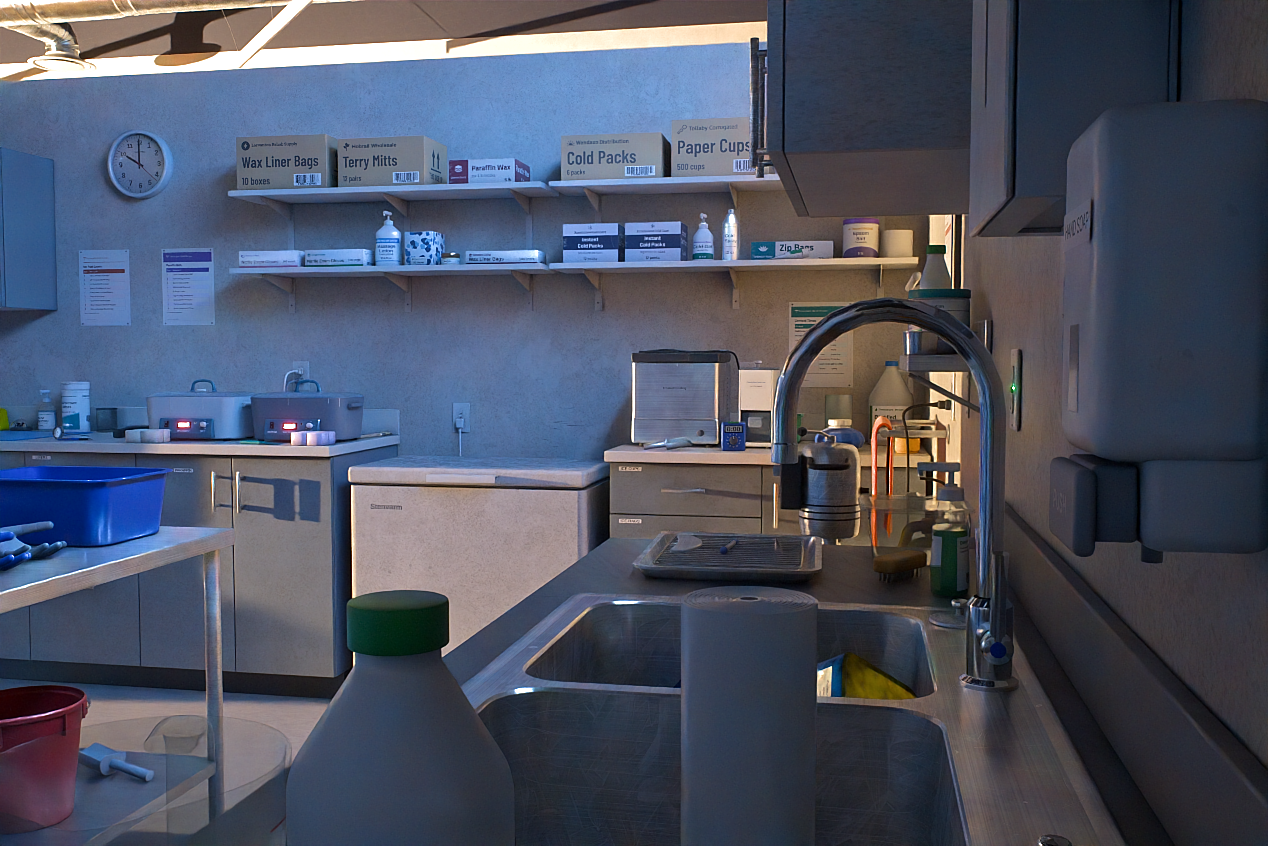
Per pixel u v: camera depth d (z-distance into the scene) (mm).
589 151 4139
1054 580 1200
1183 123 600
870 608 1417
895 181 1496
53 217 4845
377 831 415
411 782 415
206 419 4238
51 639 4287
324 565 4058
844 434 3777
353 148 4315
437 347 4562
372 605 431
